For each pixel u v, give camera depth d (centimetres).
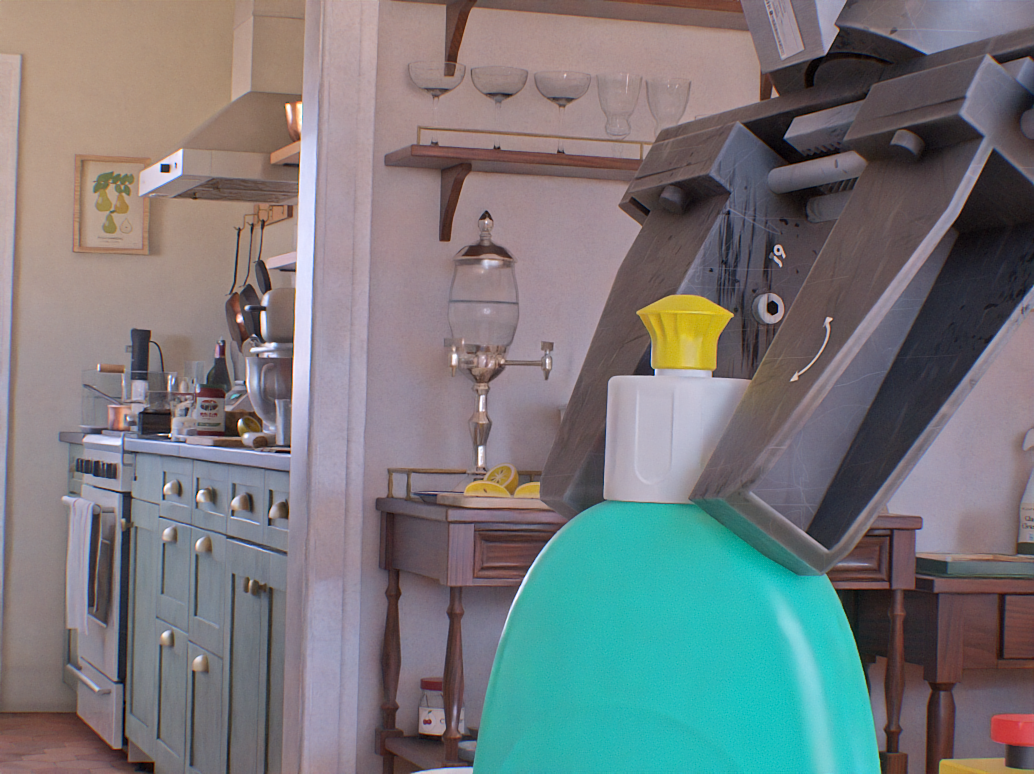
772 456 40.6
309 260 403.4
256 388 518.3
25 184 793.1
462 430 408.7
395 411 405.1
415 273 406.5
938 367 42.0
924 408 41.6
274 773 484.5
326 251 400.4
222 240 813.2
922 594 399.8
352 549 400.4
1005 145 41.0
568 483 46.2
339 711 399.9
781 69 47.8
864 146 43.3
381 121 405.0
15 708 790.0
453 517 362.4
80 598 678.4
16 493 791.0
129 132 803.9
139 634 650.9
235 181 691.2
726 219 47.9
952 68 41.6
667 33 421.0
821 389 40.5
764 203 48.3
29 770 663.5
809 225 48.8
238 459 507.7
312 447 399.2
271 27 704.4
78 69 798.8
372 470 403.8
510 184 411.8
